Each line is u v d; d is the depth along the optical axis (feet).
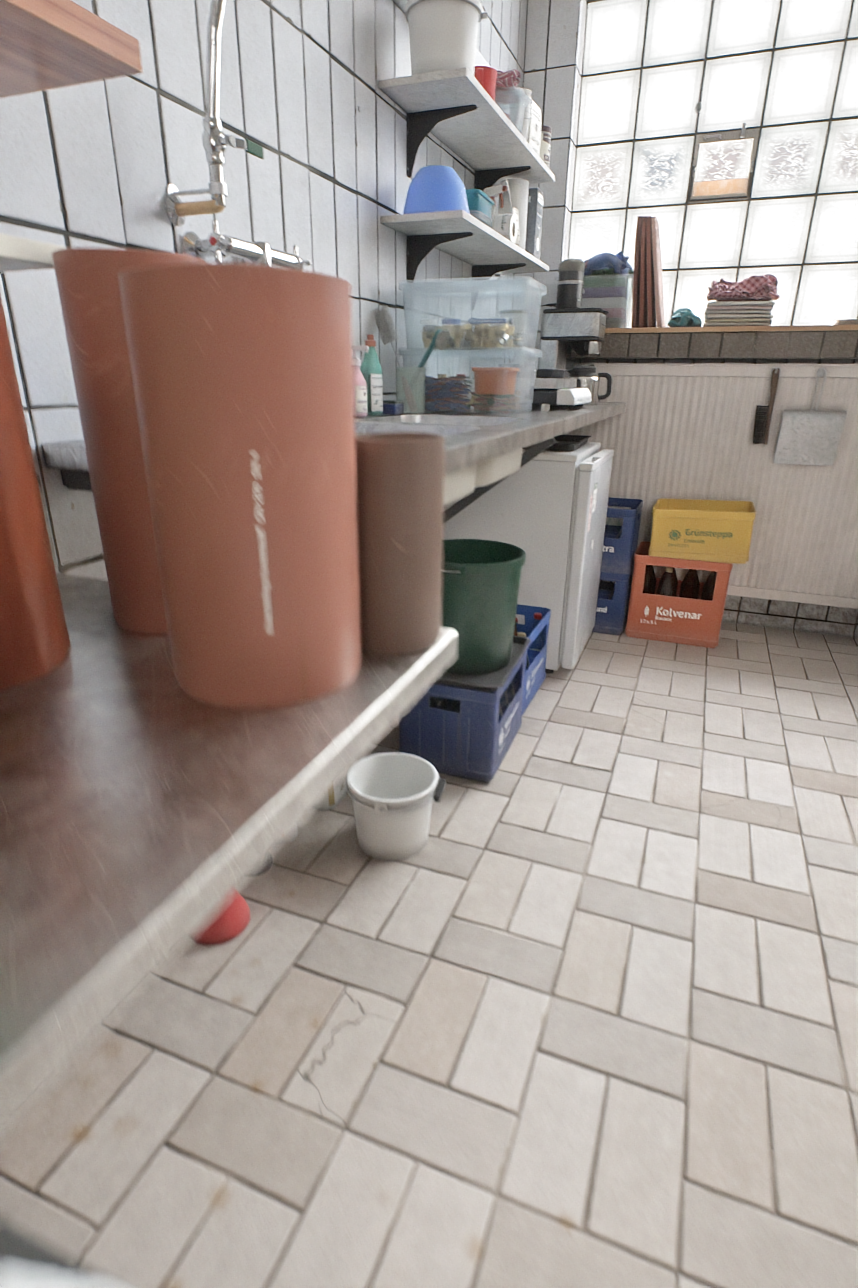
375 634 2.616
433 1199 3.259
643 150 9.735
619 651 9.793
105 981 1.239
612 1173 3.372
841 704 8.258
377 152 6.202
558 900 5.127
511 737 7.192
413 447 2.355
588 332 9.073
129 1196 3.261
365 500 2.441
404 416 6.525
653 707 8.146
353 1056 3.939
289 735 2.037
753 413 9.638
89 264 2.311
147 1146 3.471
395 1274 2.986
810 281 9.550
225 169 4.441
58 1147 3.463
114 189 3.688
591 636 10.360
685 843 5.767
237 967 4.523
